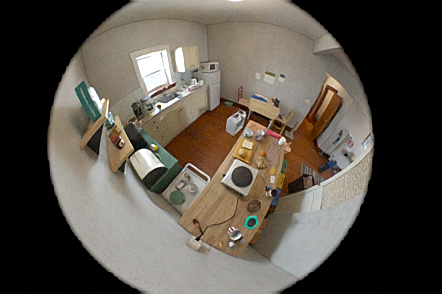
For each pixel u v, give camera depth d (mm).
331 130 1127
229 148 2021
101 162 283
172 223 468
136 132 851
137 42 583
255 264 222
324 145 1484
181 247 256
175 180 964
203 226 516
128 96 1154
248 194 655
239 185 648
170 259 136
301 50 591
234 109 2953
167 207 693
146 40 680
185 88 1930
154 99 1535
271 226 737
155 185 752
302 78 1097
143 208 373
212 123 2526
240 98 2735
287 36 541
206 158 1889
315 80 845
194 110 2288
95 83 429
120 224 134
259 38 1011
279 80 1580
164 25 621
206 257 248
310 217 301
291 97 1653
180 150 2019
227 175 713
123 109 1187
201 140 2175
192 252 253
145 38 629
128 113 1323
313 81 908
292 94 1579
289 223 502
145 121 1290
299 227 339
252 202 569
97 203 103
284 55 1006
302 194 740
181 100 1767
